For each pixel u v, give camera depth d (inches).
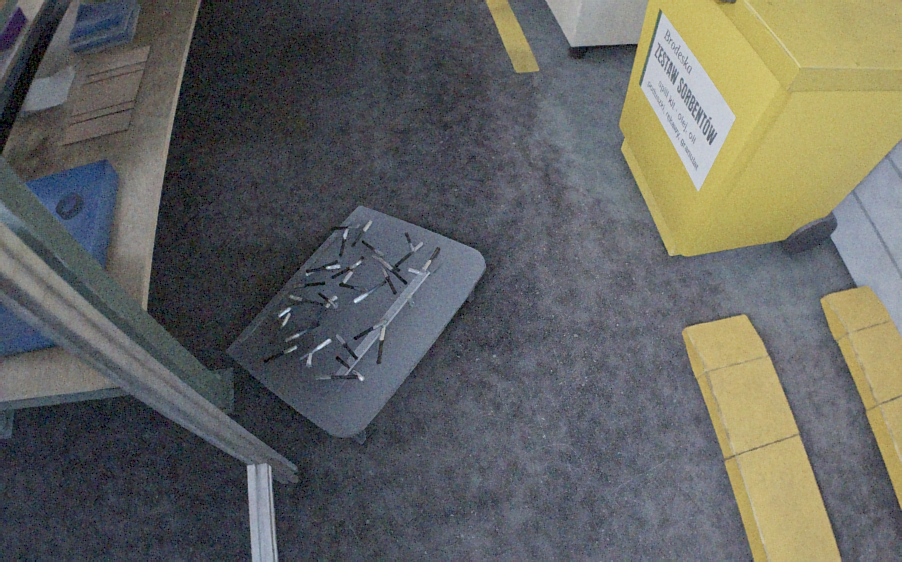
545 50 62.30
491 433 40.17
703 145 37.72
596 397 41.54
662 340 43.90
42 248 20.17
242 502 37.20
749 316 44.97
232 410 40.48
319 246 48.25
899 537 34.67
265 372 38.78
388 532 36.49
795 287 46.45
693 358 40.80
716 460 38.82
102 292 24.63
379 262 42.75
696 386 41.87
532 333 44.23
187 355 34.55
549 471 38.72
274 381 38.13
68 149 44.43
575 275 46.93
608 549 35.80
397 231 44.72
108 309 25.36
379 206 50.44
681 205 43.17
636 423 40.45
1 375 33.31
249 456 28.85
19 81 62.41
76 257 22.56
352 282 42.35
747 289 46.33
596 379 42.27
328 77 59.66
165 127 45.35
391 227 45.16
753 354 39.64
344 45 62.67
